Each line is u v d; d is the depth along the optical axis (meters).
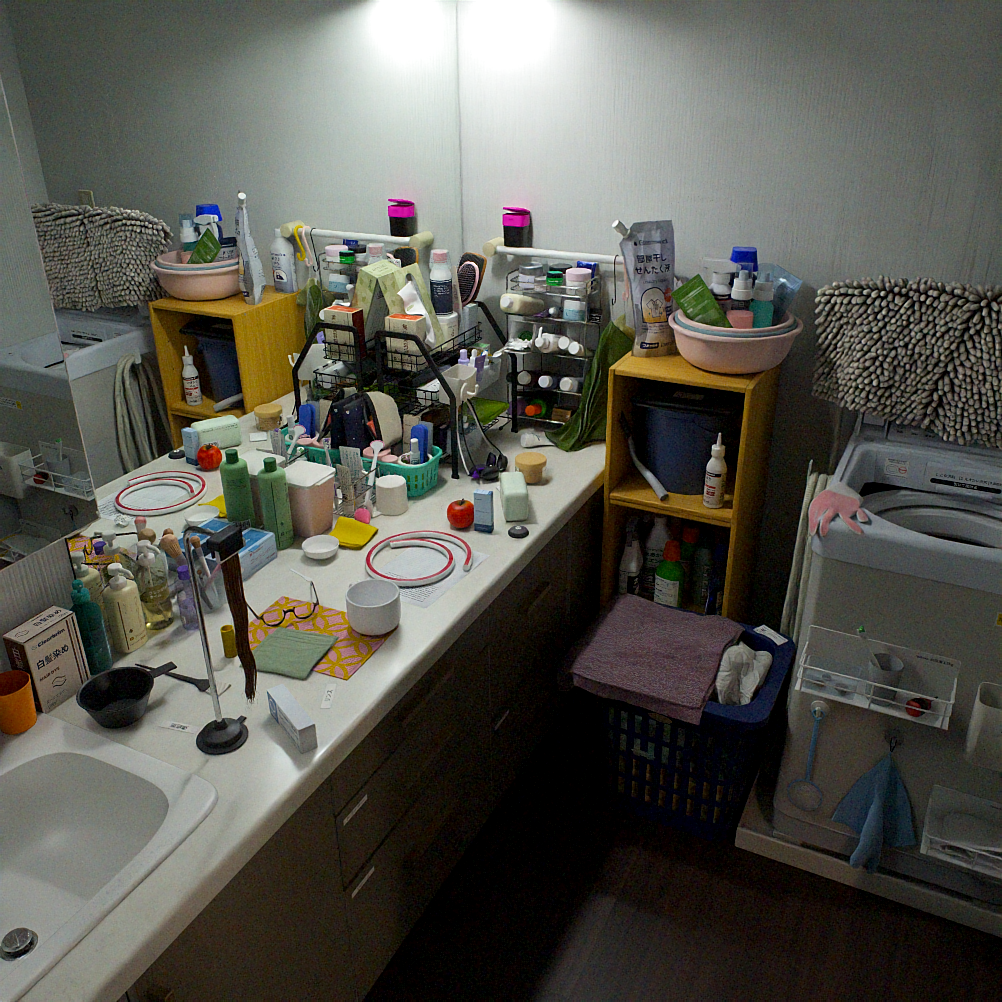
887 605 1.943
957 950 2.082
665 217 2.478
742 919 2.163
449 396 2.381
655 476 2.505
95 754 1.537
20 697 1.557
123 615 1.765
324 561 2.103
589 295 2.564
